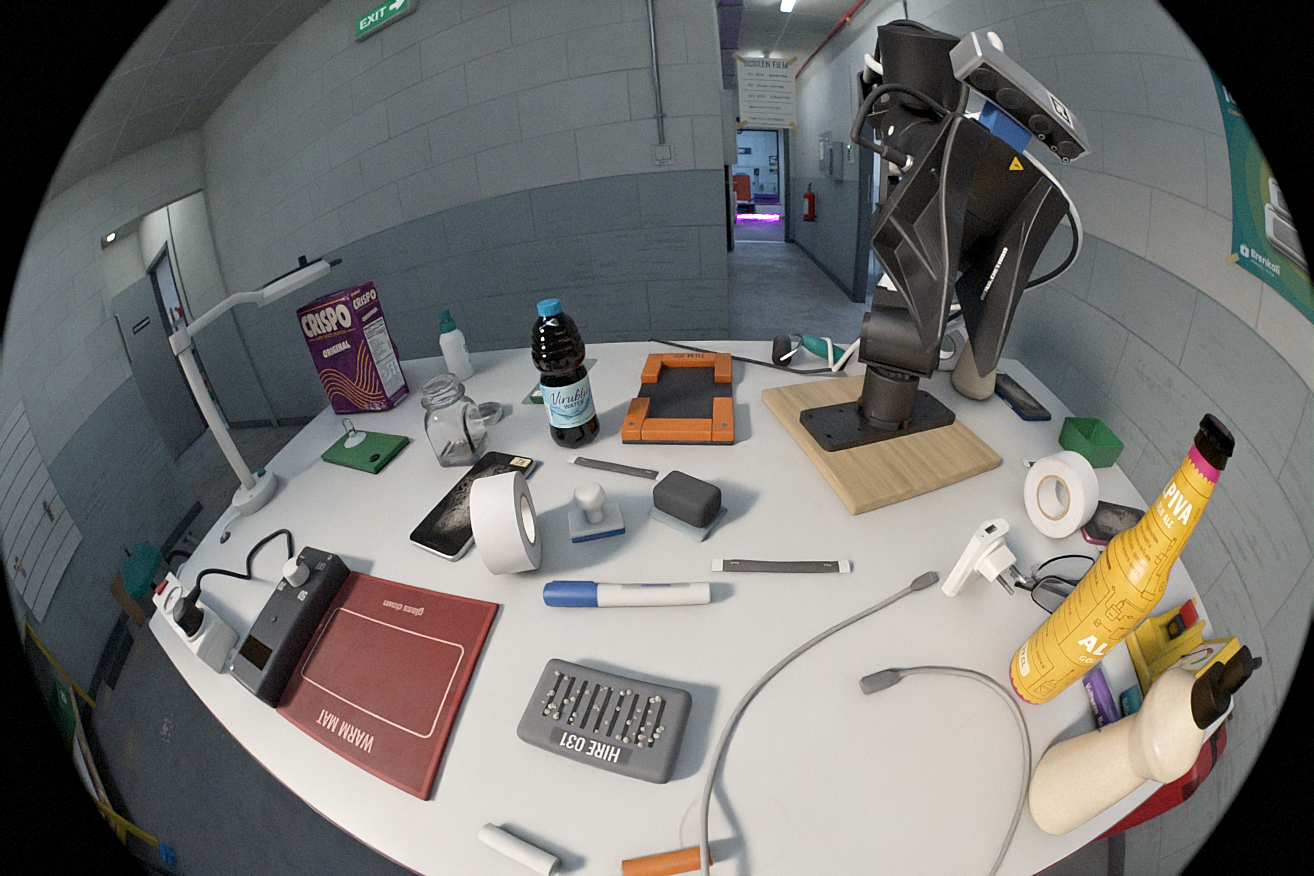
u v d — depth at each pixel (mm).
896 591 286
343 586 311
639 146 1303
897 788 167
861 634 262
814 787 181
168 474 1368
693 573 324
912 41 128
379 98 1122
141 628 803
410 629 279
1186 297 360
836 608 283
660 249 1555
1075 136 92
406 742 202
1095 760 88
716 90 1133
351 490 438
